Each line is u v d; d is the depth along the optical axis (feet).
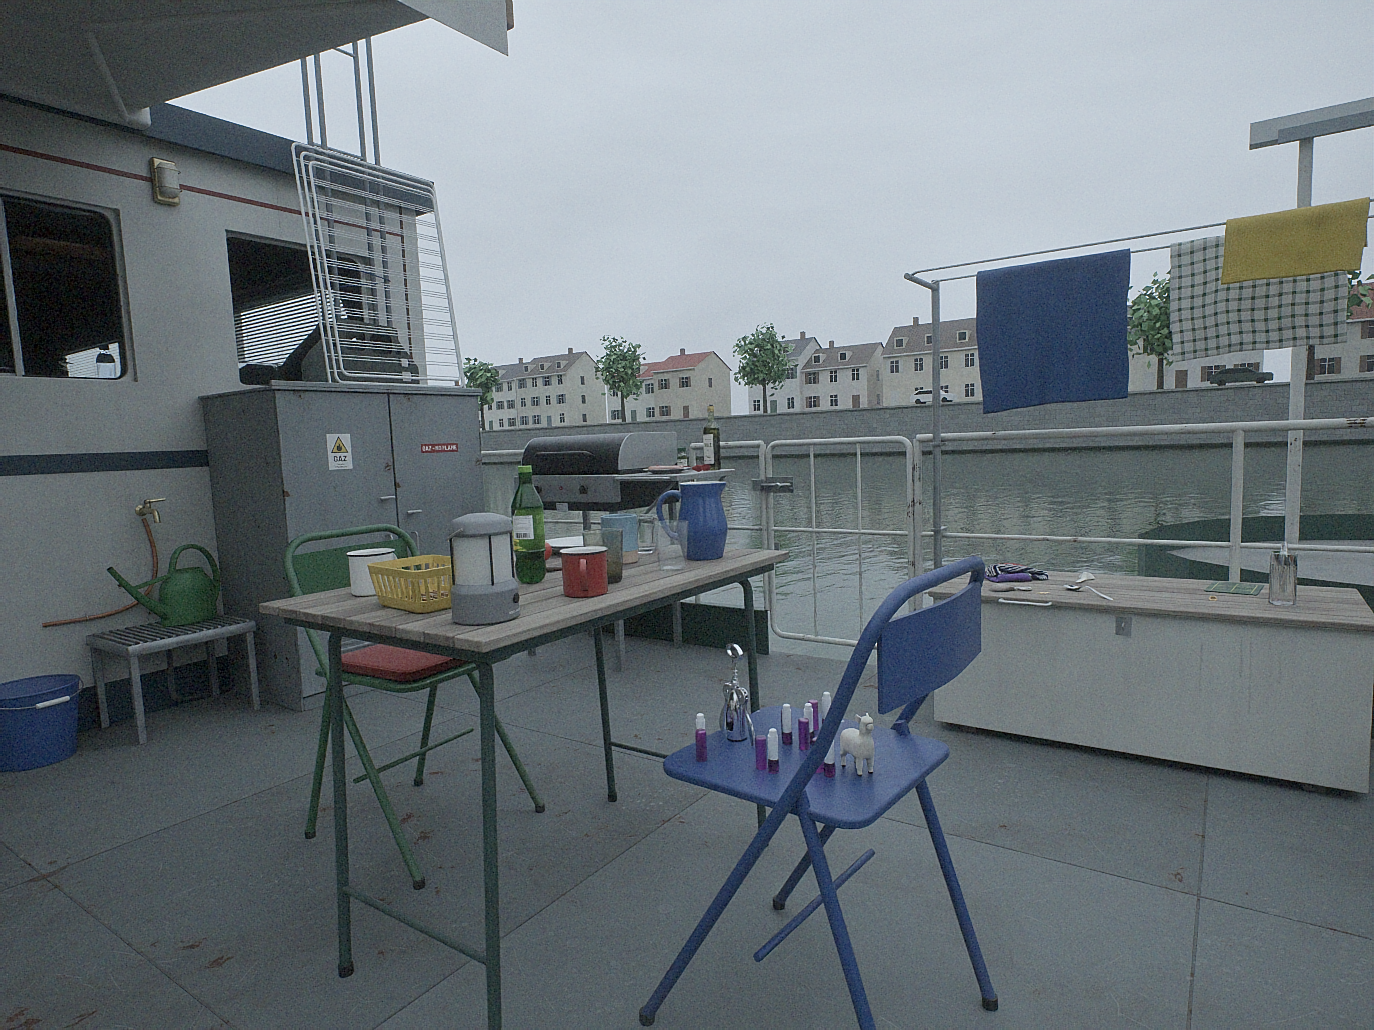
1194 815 6.471
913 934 5.081
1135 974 4.631
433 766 8.102
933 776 7.398
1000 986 4.576
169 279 10.276
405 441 11.082
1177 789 6.941
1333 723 6.591
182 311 10.411
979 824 6.464
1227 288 7.839
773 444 11.313
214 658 10.737
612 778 7.116
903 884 5.648
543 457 11.783
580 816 6.881
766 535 11.558
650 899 5.588
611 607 4.329
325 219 11.995
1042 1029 4.236
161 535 10.272
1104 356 8.534
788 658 11.542
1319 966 4.636
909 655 3.485
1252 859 5.791
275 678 10.278
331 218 10.891
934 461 9.874
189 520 10.543
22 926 5.564
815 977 4.714
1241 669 6.919
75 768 8.430
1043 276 8.784
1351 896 5.298
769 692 10.033
